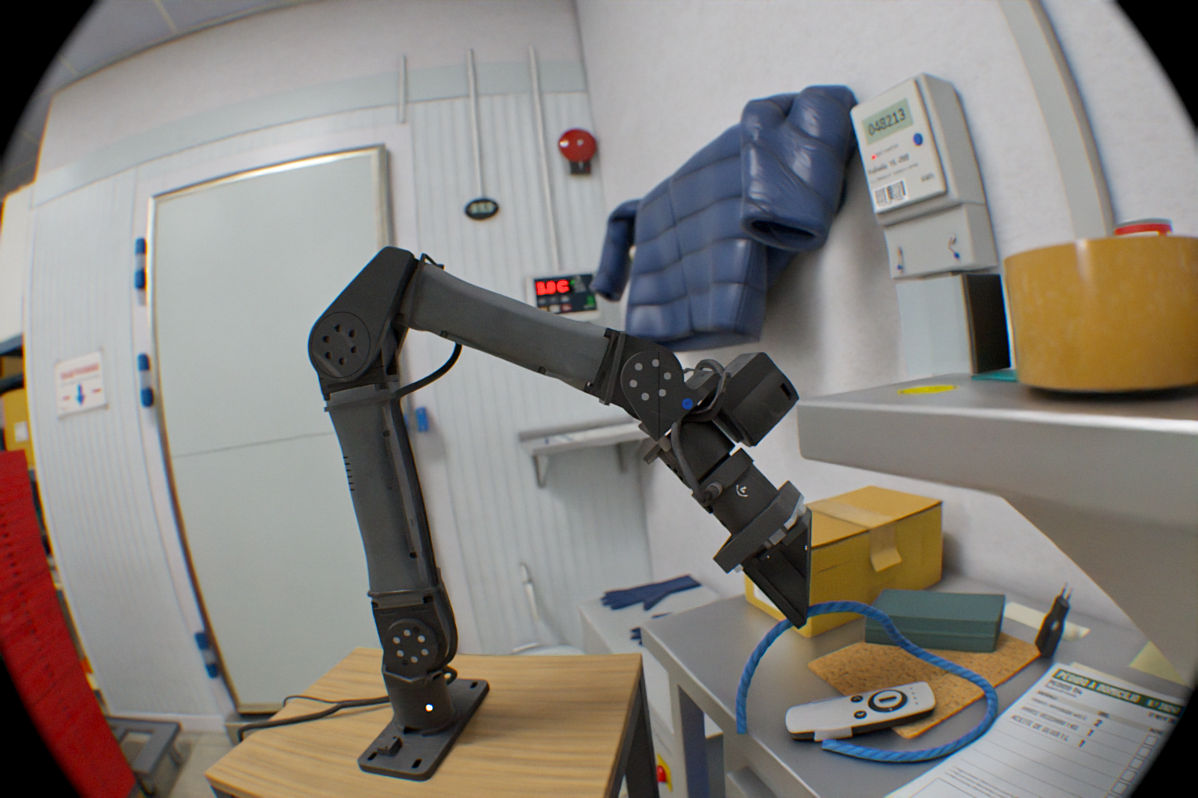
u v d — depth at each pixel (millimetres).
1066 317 148
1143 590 169
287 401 1831
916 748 417
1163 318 116
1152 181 370
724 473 496
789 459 1250
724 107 1241
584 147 2093
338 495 1890
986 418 173
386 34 1913
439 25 1969
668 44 1427
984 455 175
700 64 1294
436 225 2022
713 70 1244
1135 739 272
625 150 1884
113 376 1676
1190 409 102
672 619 828
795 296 1138
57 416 1586
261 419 1805
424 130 1986
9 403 1596
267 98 1794
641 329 1439
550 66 2098
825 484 1129
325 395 474
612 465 2228
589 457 2205
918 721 453
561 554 2189
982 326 264
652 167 1700
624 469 2223
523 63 2068
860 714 469
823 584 693
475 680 609
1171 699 284
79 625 1601
